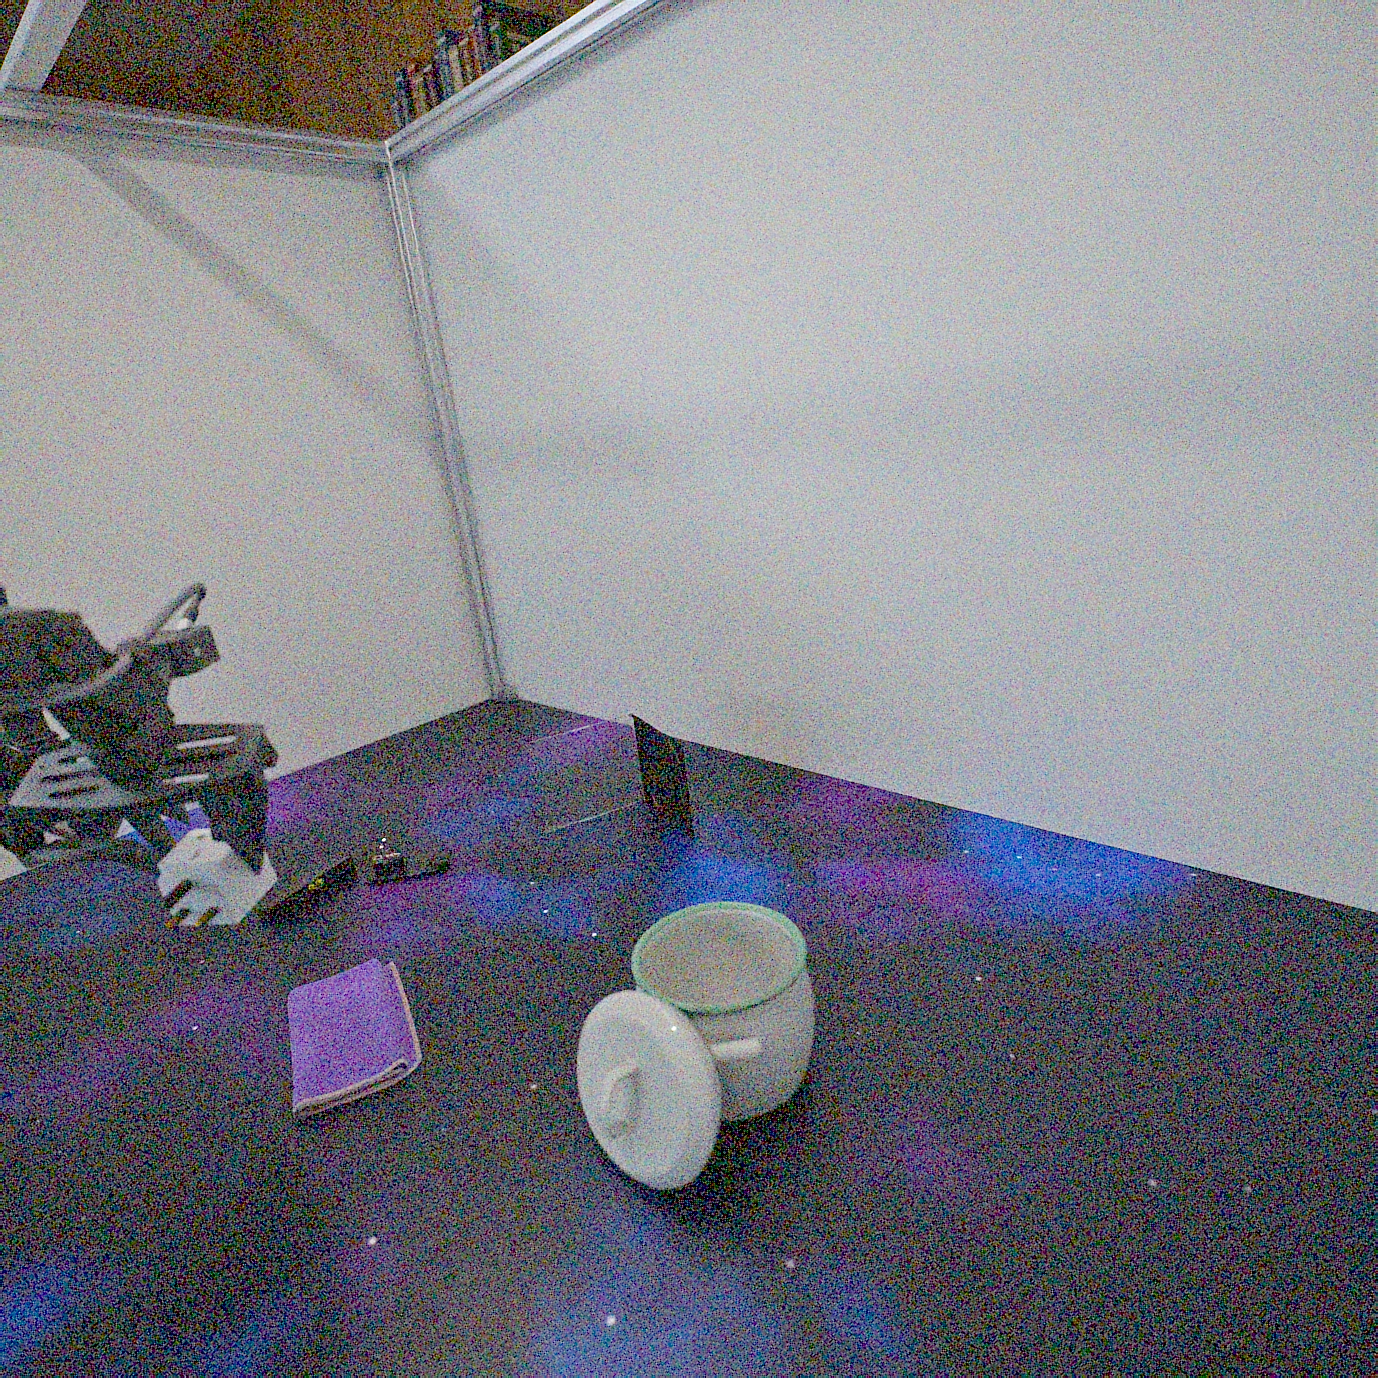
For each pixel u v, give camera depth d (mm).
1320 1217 482
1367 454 633
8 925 998
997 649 892
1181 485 725
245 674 1298
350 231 1308
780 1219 521
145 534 1174
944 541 895
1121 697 818
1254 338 658
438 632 1526
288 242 1247
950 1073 615
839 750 1090
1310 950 692
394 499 1427
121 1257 552
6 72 955
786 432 990
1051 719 875
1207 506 717
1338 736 704
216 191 1171
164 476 1179
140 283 1125
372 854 1060
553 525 1359
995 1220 504
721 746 1247
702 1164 518
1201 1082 581
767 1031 567
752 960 691
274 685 1332
